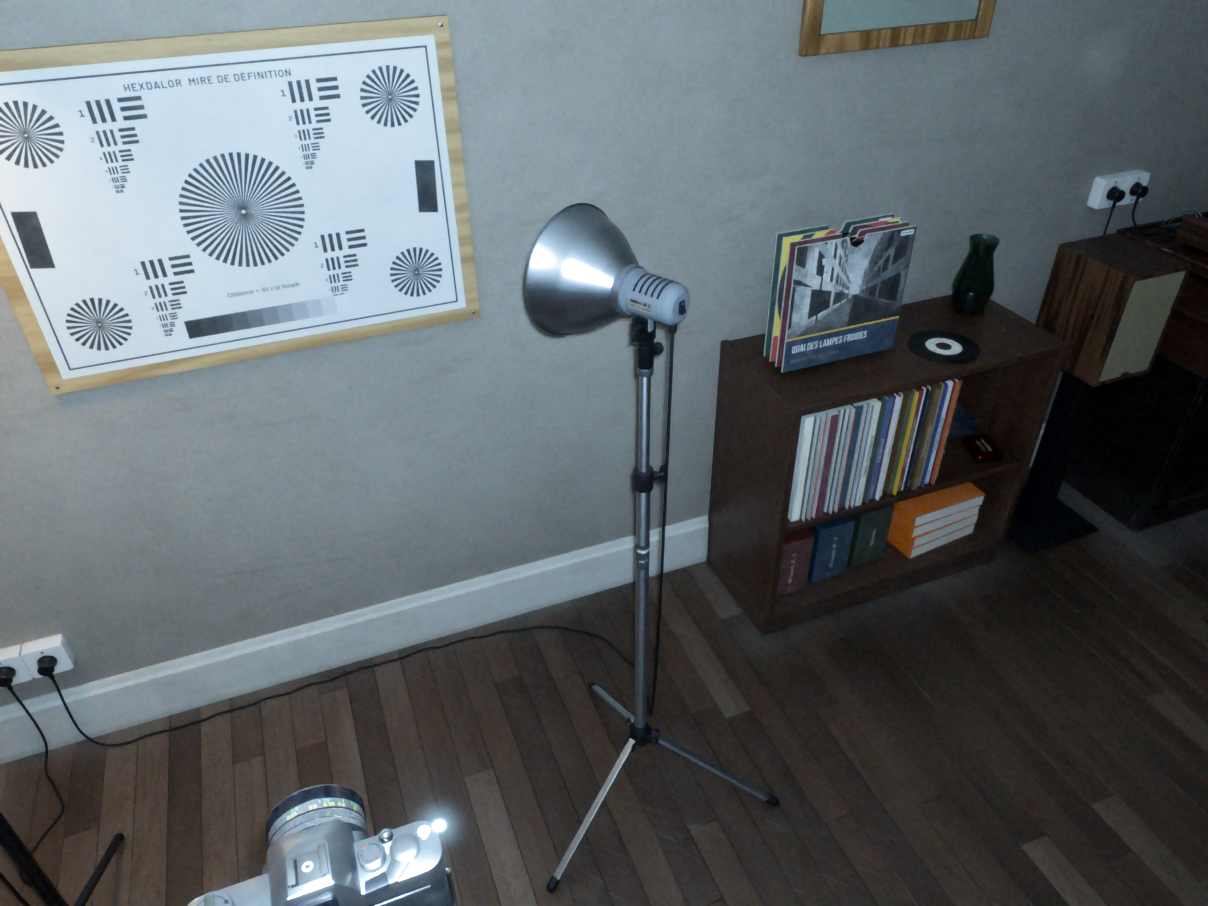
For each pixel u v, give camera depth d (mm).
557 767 2080
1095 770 2048
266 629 2208
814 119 1995
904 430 2179
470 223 1830
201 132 1546
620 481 2378
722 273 2132
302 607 2213
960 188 2261
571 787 2036
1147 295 2213
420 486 2145
